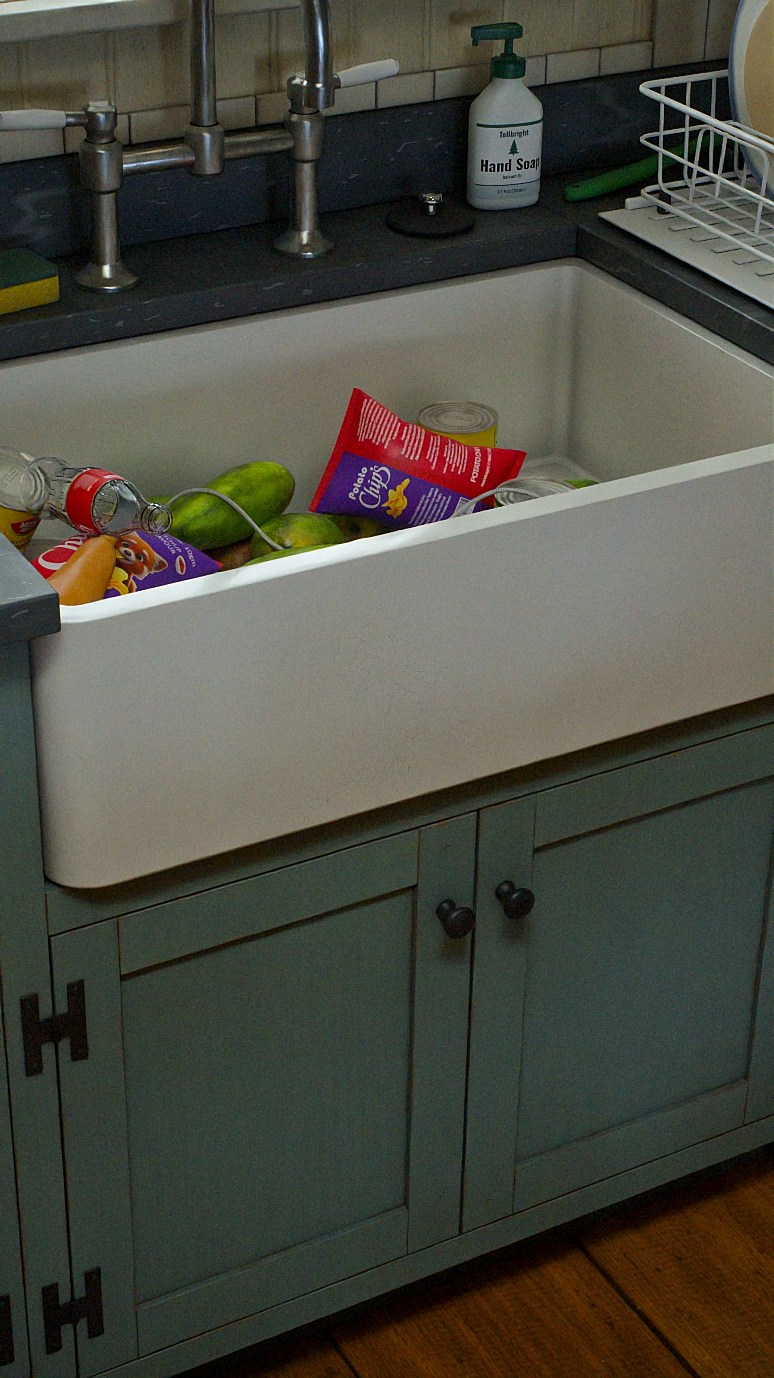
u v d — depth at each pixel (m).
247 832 1.837
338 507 2.140
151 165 2.117
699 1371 2.256
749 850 2.182
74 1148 1.924
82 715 1.711
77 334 2.100
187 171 2.148
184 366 2.152
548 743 1.954
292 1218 2.099
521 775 1.986
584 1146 2.244
